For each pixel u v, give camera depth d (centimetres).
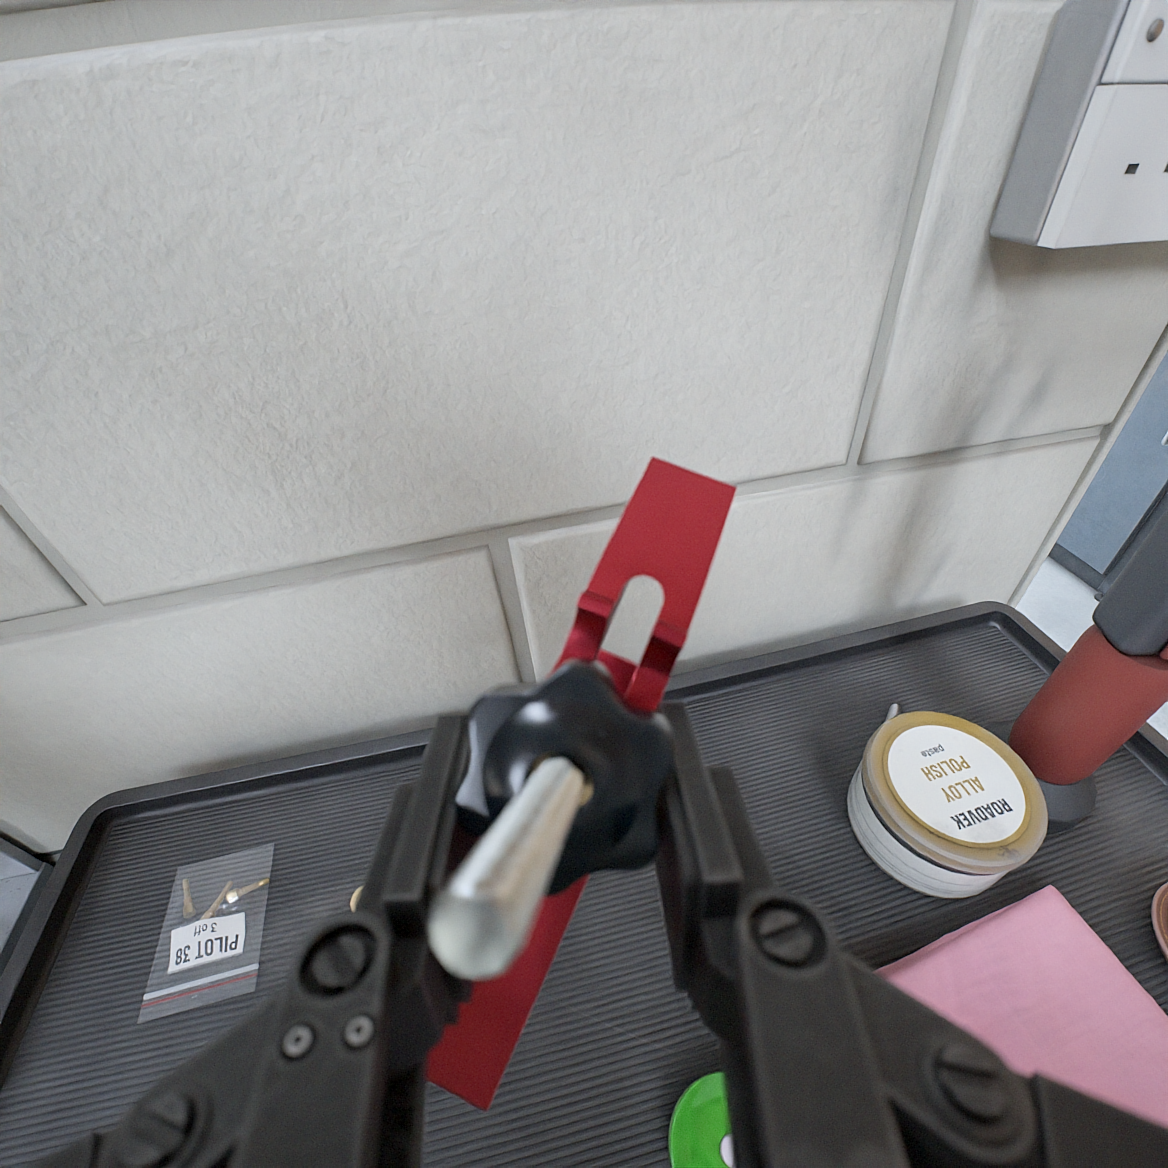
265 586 29.7
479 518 29.7
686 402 27.9
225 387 22.6
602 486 30.1
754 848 8.0
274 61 16.6
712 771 9.5
